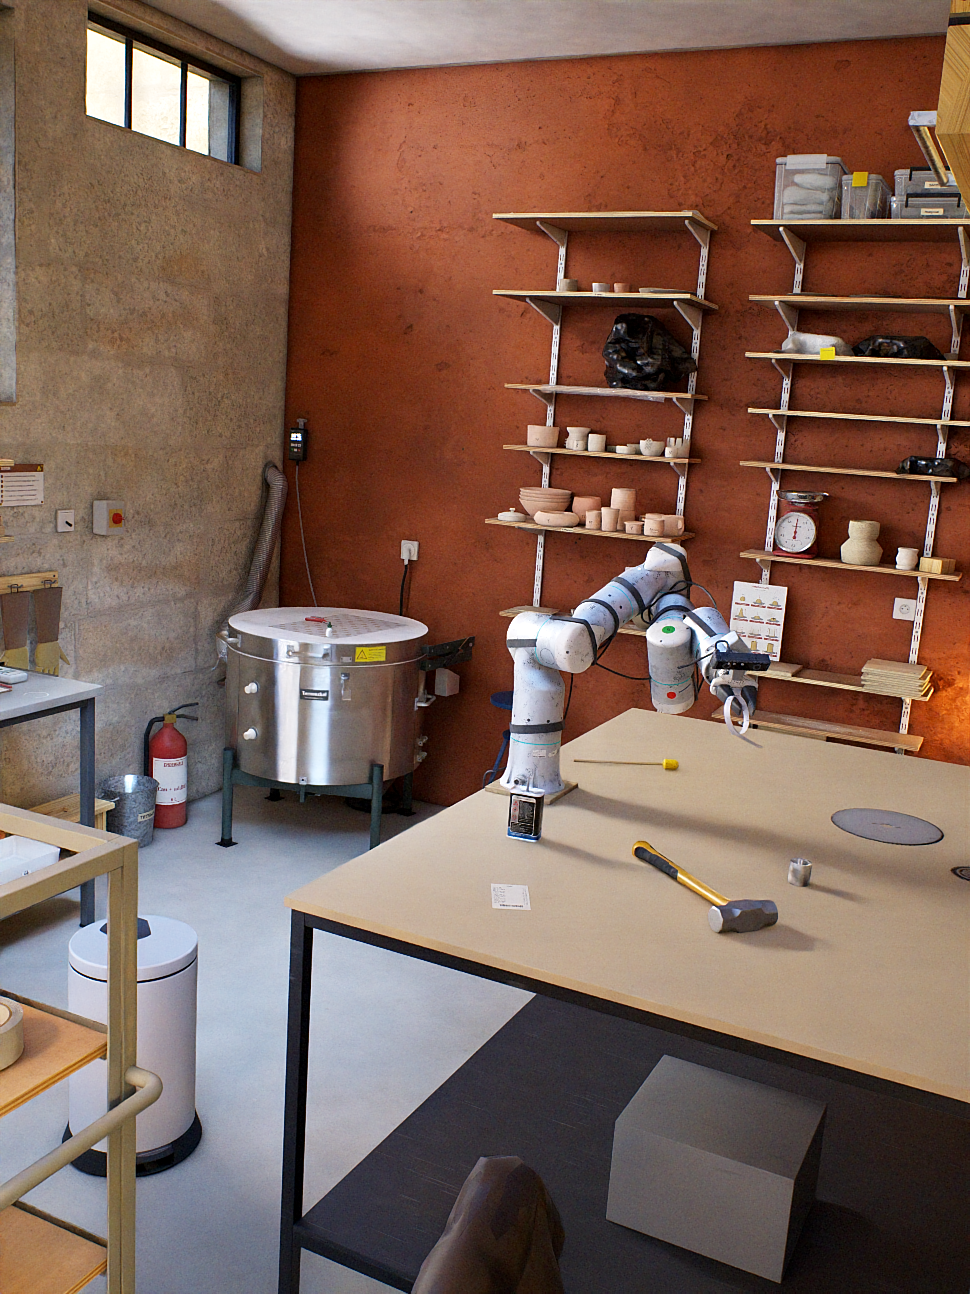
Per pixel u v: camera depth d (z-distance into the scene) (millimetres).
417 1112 2786
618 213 4525
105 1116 1368
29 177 4176
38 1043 1427
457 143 5157
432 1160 2610
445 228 5237
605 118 4865
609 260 4938
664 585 3049
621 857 2569
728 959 2109
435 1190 2510
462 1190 1175
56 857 4043
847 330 4579
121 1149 1484
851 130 4472
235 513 5494
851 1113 2897
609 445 5057
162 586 5110
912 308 4312
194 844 4974
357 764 4818
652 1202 2398
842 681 4621
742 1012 1920
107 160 4487
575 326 5044
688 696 2787
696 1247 2368
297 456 5682
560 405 5125
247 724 4851
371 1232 2368
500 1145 2680
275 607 5884
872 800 3089
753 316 4729
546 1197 1247
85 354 4531
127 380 4749
